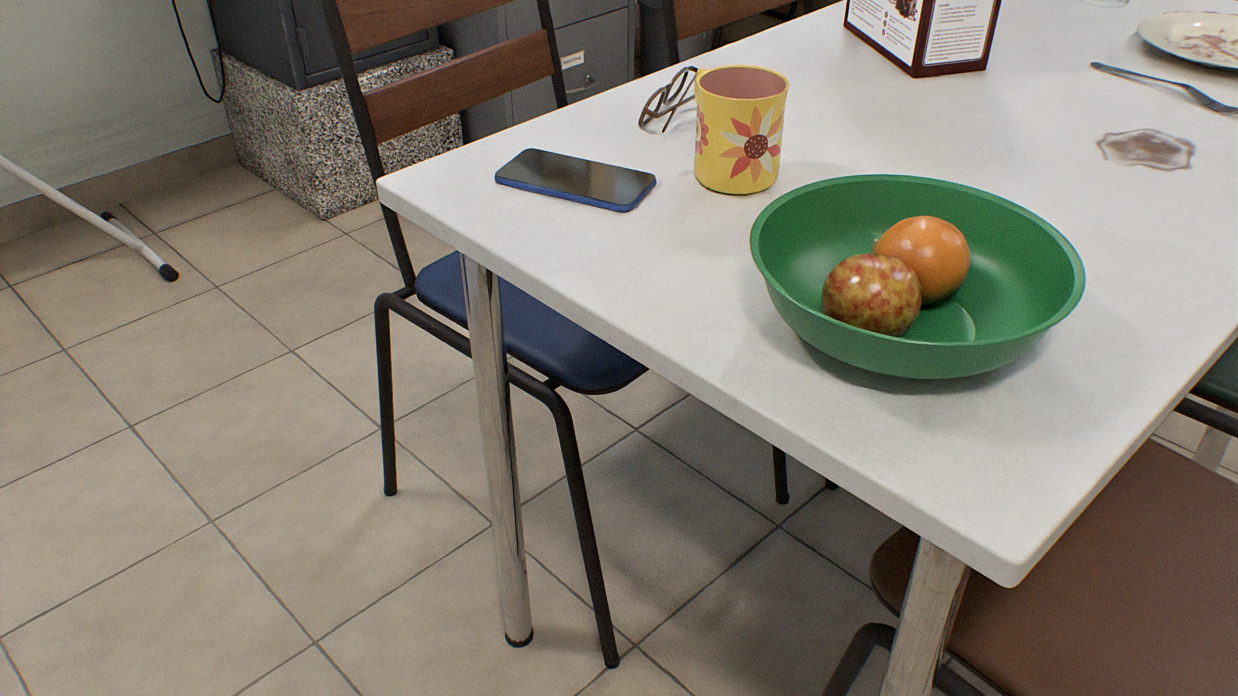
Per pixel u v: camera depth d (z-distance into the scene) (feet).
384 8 4.065
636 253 2.847
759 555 5.076
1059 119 3.570
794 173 3.244
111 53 7.644
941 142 3.424
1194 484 3.287
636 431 5.851
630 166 3.294
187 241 7.667
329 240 7.663
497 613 4.794
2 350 6.545
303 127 7.407
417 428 5.887
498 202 3.100
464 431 5.862
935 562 2.311
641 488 5.470
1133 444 2.205
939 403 2.299
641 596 4.870
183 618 4.784
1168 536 3.111
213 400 6.111
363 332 6.678
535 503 5.384
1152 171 3.236
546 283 2.729
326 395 6.142
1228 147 3.375
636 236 2.924
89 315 6.865
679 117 3.609
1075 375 2.379
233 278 7.234
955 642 2.825
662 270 2.773
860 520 5.265
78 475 5.587
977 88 3.806
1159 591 2.938
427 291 4.297
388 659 4.588
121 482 5.539
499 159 3.343
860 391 2.337
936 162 3.300
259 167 8.392
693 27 5.222
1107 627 2.836
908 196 2.729
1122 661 2.741
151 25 7.762
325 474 5.578
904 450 2.172
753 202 3.087
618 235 2.930
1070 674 2.707
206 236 7.727
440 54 7.988
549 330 4.021
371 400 6.100
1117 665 2.730
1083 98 3.721
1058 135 3.462
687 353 2.462
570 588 4.913
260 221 7.911
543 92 8.332
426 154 8.324
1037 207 3.047
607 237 2.921
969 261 2.526
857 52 4.125
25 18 7.132
